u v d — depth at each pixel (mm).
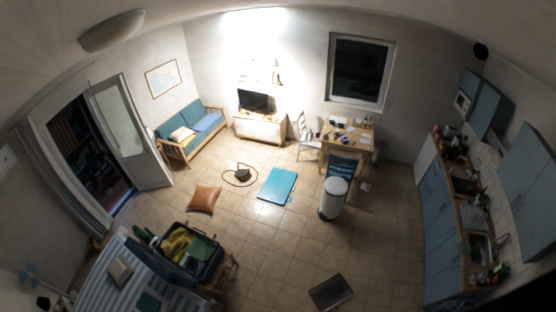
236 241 2372
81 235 1754
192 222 2568
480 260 1152
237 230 2496
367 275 1956
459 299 979
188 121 3693
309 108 3357
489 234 1213
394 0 706
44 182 1092
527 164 702
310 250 2267
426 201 2395
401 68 2320
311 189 3009
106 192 2907
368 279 1916
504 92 1228
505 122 1227
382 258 2095
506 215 1051
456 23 681
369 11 1966
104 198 2791
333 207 2376
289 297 1832
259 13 2480
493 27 278
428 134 2726
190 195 2944
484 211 1439
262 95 3203
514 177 877
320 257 2190
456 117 2352
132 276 1428
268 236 2431
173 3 637
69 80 1300
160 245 1681
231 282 1957
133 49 2200
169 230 1804
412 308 1524
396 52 2204
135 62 2336
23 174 730
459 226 1391
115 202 2746
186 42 3196
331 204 2341
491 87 1299
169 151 3381
